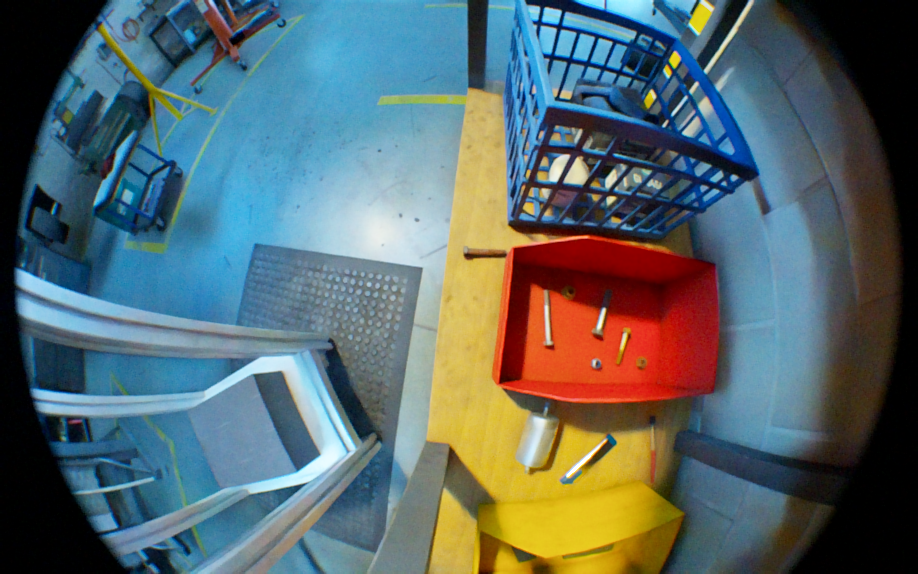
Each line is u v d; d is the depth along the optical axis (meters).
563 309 0.469
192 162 0.871
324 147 0.812
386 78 0.888
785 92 0.144
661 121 0.557
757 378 0.270
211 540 0.431
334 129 0.830
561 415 0.428
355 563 0.487
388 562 0.126
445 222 0.729
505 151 0.550
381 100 0.854
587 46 0.947
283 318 0.668
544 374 0.444
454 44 0.937
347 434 0.471
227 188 0.802
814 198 0.149
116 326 0.108
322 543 0.504
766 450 0.182
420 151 0.788
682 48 0.282
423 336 0.662
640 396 0.296
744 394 0.293
